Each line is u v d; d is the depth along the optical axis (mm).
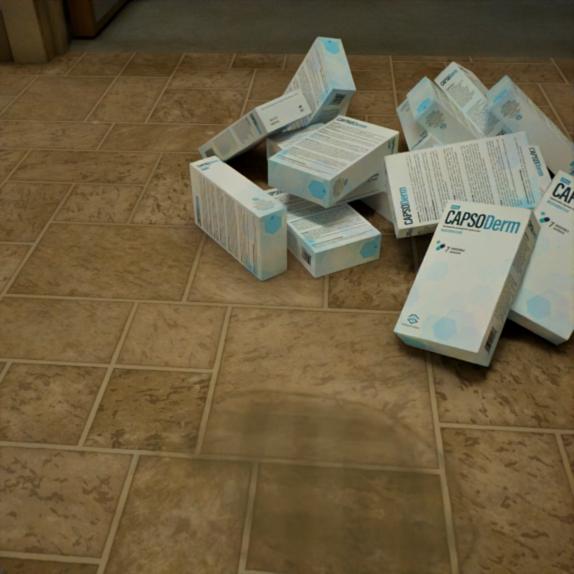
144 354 685
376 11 1594
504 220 657
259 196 759
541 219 681
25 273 798
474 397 631
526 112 871
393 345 689
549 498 544
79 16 1435
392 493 551
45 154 1041
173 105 1180
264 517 535
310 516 535
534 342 689
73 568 504
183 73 1300
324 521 532
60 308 746
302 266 799
